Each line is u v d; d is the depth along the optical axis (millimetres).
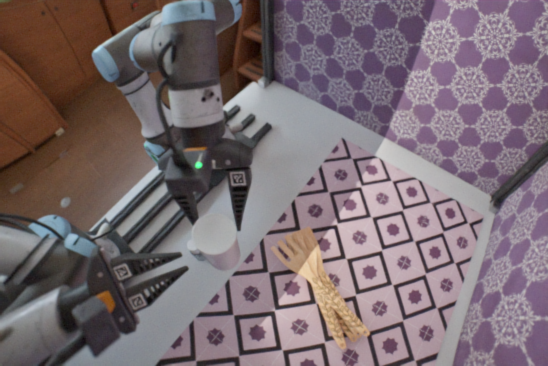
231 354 496
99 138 1698
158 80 2099
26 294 300
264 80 1032
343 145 895
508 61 537
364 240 699
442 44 619
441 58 643
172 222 675
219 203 745
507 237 593
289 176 815
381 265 655
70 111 1836
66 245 341
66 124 1710
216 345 506
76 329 257
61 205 1351
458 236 703
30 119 1454
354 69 827
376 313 574
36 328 235
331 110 991
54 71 1673
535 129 579
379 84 808
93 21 1784
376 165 852
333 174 825
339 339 510
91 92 1982
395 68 743
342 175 824
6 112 1337
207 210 728
